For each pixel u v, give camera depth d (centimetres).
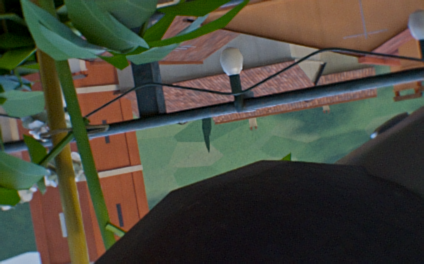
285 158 72.2
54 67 64.3
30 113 98.3
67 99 60.9
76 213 64.2
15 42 92.6
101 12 50.7
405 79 99.6
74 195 64.2
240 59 104.5
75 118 61.0
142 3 52.3
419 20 97.2
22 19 92.1
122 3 51.4
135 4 52.1
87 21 52.3
